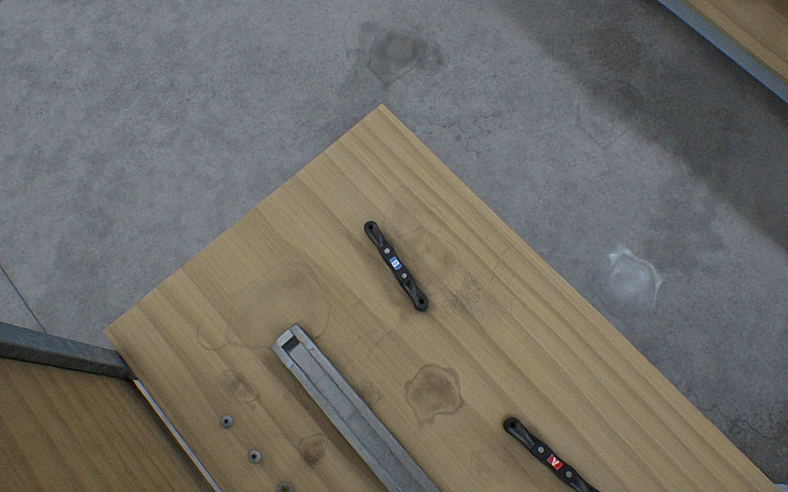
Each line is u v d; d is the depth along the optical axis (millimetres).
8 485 548
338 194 1056
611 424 923
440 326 979
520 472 909
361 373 962
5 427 610
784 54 1788
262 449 935
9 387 673
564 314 976
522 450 918
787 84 1784
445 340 972
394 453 906
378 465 902
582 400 935
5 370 693
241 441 940
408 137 1083
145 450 863
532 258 1006
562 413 931
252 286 1013
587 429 922
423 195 1048
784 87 1800
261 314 998
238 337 988
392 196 1050
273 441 938
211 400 960
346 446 931
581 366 951
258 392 961
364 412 925
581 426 924
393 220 1037
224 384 967
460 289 996
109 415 847
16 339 718
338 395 946
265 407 953
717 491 887
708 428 914
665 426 918
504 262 1006
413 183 1056
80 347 874
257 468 927
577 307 978
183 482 892
